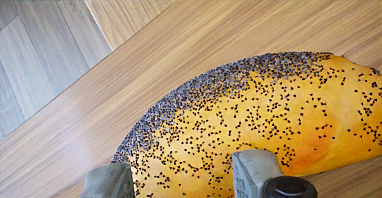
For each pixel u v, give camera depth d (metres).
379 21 0.137
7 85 1.289
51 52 1.211
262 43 0.155
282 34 0.152
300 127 0.109
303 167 0.114
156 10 0.521
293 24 0.150
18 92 1.263
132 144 0.131
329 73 0.112
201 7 0.169
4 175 0.215
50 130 0.203
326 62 0.116
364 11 0.139
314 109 0.108
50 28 1.221
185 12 0.172
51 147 0.201
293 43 0.149
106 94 0.188
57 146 0.200
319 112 0.108
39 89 1.221
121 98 0.184
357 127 0.108
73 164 0.194
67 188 0.194
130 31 0.537
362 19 0.139
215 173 0.117
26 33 1.268
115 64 0.187
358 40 0.139
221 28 0.164
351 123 0.108
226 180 0.119
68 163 0.195
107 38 0.555
